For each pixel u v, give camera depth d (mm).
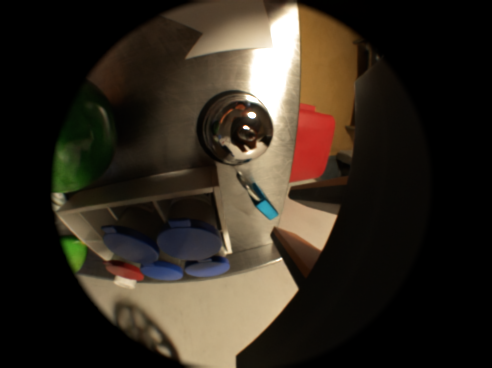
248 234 228
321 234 356
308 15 418
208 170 123
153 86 75
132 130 89
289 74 98
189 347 106
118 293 162
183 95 89
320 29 504
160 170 121
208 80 88
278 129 132
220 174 145
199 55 71
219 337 133
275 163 157
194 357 90
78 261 91
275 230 71
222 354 102
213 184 97
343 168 1545
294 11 52
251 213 196
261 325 156
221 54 76
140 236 67
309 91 875
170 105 91
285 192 191
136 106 79
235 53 78
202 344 117
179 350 96
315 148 450
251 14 53
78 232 76
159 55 61
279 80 101
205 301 202
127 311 133
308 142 426
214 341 125
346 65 737
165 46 57
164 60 65
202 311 181
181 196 92
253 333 142
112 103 67
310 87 853
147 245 68
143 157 107
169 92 84
